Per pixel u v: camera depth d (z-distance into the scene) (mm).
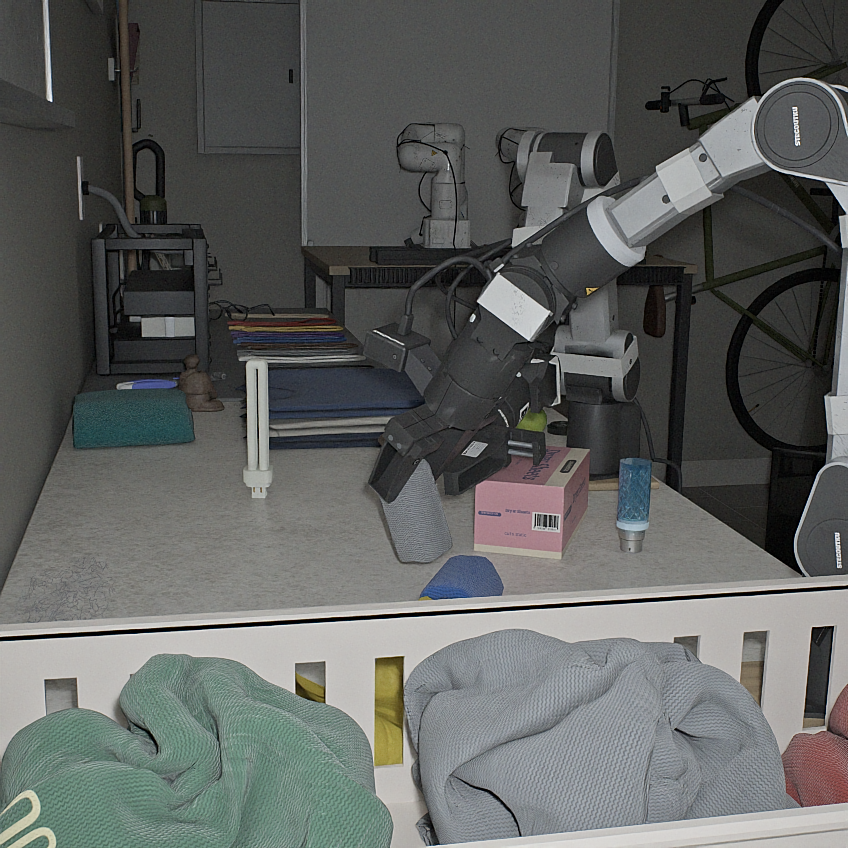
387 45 3871
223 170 3961
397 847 686
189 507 1362
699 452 4518
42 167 1600
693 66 4202
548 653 601
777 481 2540
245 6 3836
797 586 758
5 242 1238
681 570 1174
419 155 3283
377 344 1033
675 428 3542
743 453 4556
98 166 2759
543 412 1716
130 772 513
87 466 1535
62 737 542
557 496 1188
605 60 4023
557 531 1195
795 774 679
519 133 3413
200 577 1136
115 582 1119
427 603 716
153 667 557
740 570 1176
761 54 4242
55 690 890
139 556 1193
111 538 1247
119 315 2604
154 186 3929
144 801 512
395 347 1023
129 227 2236
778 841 489
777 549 2570
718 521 1337
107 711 685
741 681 900
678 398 3524
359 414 1642
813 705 852
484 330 948
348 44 3846
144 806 512
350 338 2664
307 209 3930
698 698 611
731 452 4545
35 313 1481
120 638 678
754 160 821
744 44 4222
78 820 497
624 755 543
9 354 1246
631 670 574
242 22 3844
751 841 486
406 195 3985
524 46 3959
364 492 1434
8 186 1271
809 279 4070
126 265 3406
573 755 547
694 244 4341
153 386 2022
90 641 674
